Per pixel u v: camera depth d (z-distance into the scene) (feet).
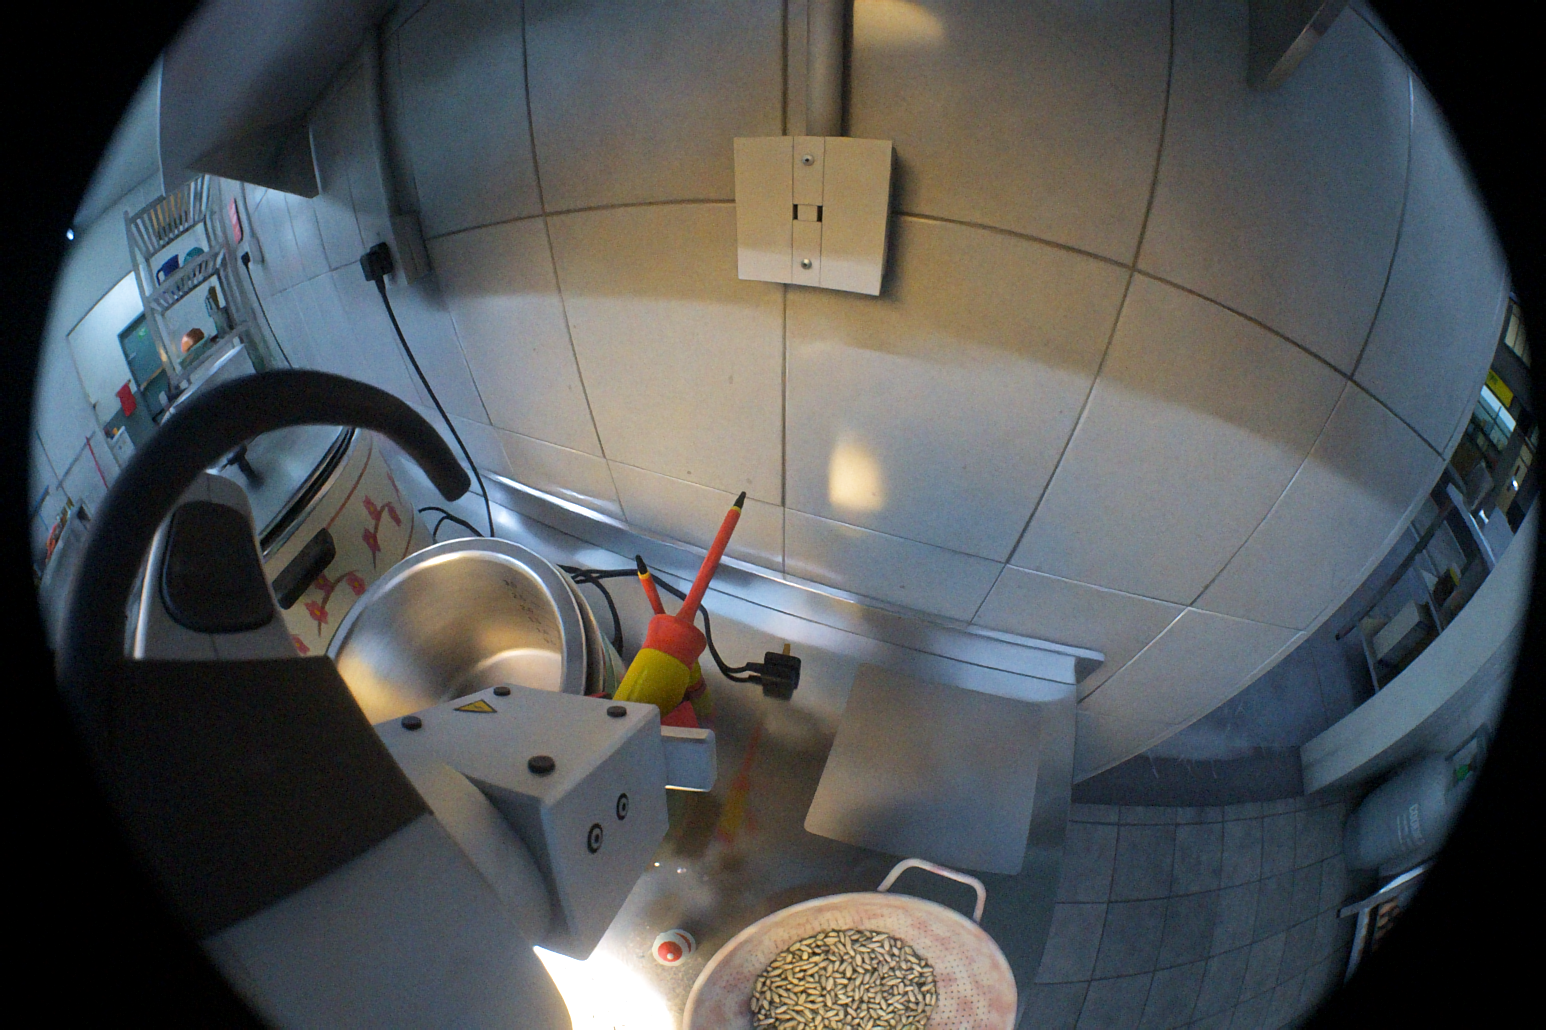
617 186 0.808
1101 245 0.575
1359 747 1.079
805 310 0.876
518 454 1.677
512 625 1.122
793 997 0.587
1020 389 0.812
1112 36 0.329
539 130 0.747
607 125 0.713
